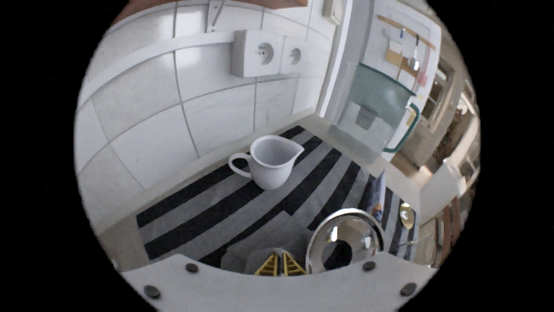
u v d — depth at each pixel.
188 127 0.191
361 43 0.720
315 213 0.214
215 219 0.181
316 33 0.269
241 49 0.151
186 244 0.130
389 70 0.653
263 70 0.195
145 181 0.148
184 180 0.218
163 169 0.178
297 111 0.439
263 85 0.266
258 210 0.209
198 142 0.220
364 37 0.673
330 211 0.218
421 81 0.457
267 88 0.280
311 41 0.278
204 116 0.203
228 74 0.193
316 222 0.201
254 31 0.137
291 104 0.388
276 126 0.382
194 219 0.169
